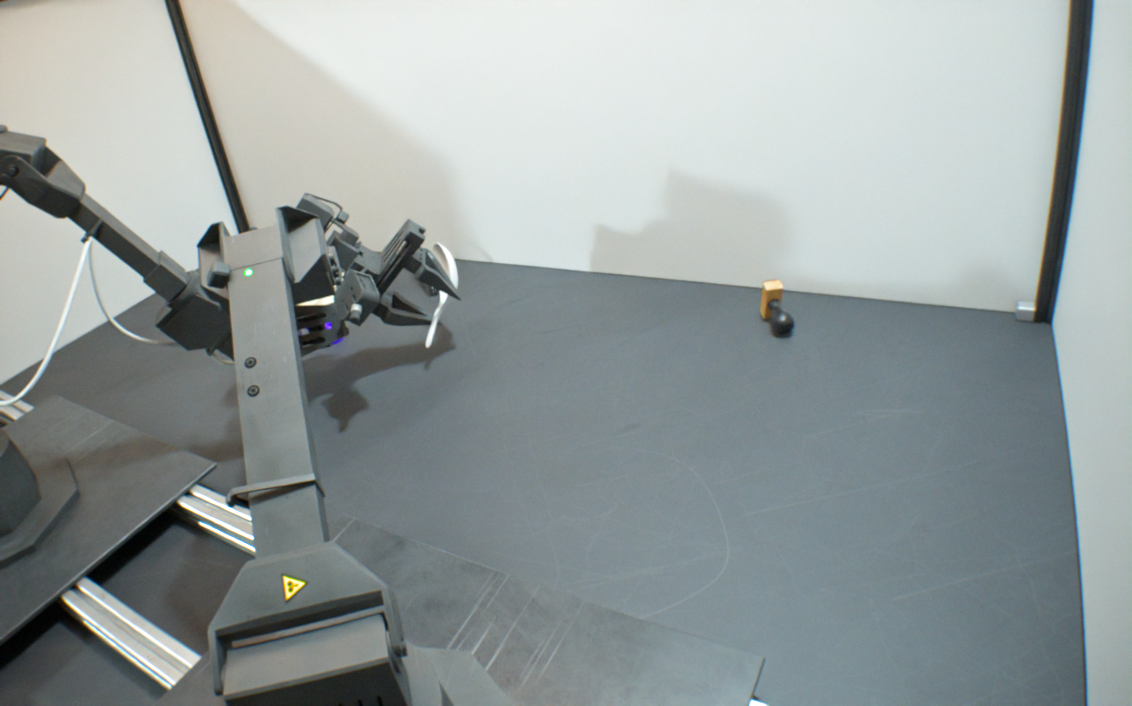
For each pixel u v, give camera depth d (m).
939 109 0.743
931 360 0.747
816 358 0.795
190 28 1.341
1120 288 0.477
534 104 1.021
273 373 0.463
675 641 0.479
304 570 0.386
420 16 1.056
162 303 1.309
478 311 1.053
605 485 0.685
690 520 0.623
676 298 0.979
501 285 1.115
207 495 0.732
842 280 0.891
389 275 0.894
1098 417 0.500
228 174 1.465
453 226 1.208
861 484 0.615
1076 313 0.626
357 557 0.610
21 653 0.606
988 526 0.539
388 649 0.362
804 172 0.859
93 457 0.821
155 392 1.012
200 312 0.737
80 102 1.205
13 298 1.138
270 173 1.403
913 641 0.469
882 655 0.466
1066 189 0.687
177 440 0.890
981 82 0.707
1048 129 0.689
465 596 0.552
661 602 0.552
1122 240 0.482
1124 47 0.493
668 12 0.861
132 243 0.690
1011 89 0.693
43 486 0.768
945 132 0.750
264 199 1.449
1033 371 0.691
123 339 1.197
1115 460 0.438
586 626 0.506
